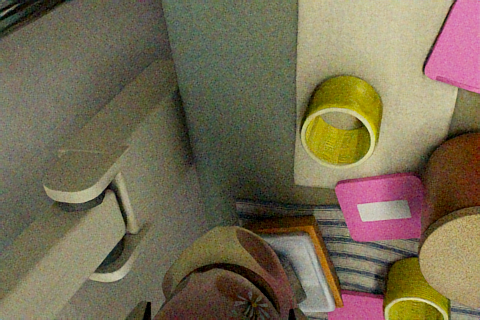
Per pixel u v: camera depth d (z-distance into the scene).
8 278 0.381
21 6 0.425
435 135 0.470
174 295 0.247
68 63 0.620
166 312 0.242
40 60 0.574
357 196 0.529
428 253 0.385
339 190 0.532
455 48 0.412
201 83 0.528
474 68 0.417
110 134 0.493
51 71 0.593
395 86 0.456
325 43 0.454
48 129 0.596
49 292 0.401
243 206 0.605
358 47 0.447
